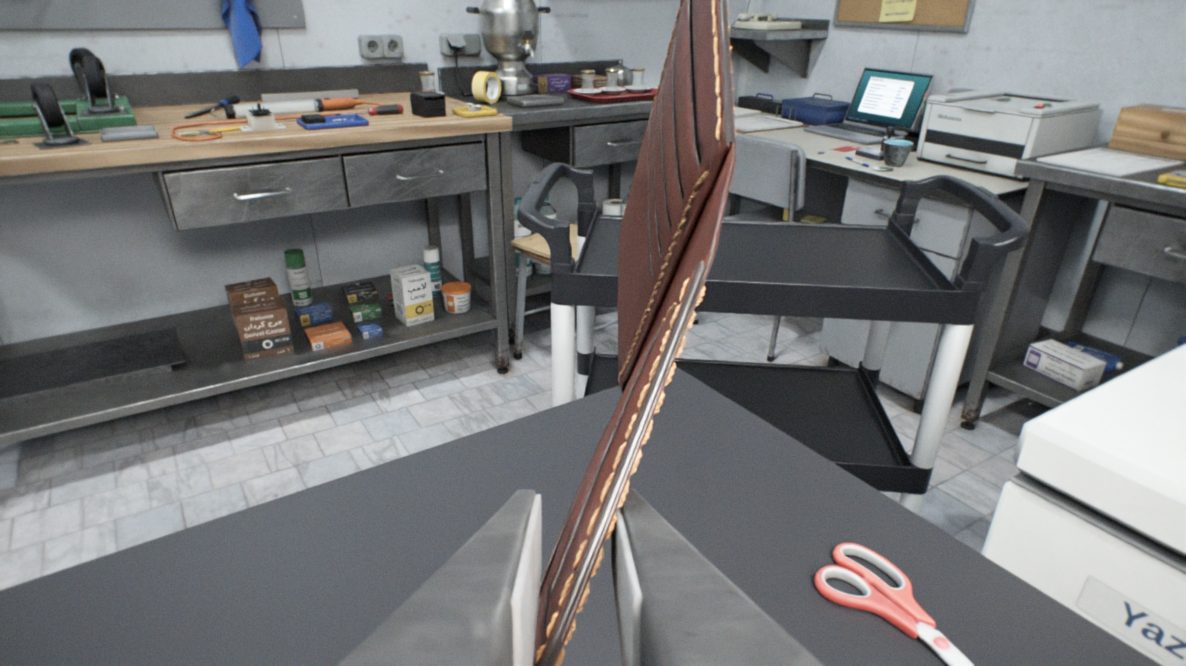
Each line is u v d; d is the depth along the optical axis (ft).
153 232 7.949
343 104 7.402
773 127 9.521
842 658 1.863
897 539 2.267
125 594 2.034
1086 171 5.993
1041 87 7.970
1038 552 2.432
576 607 0.384
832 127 9.429
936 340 7.328
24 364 6.974
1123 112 6.703
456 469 2.567
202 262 8.329
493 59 9.227
